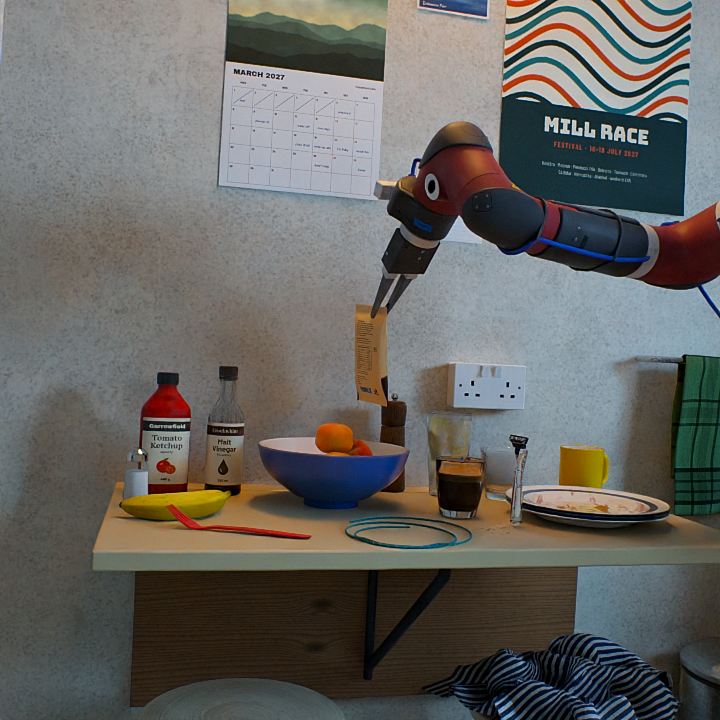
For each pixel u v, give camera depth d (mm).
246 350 1494
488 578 1590
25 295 1403
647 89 1676
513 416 1619
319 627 1513
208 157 1472
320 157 1518
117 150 1435
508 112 1605
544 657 1336
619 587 1681
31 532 1411
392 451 1403
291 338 1513
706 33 1710
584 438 1656
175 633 1452
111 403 1440
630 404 1680
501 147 1602
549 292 1633
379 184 1323
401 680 1552
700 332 1716
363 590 1532
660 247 1253
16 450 1403
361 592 1531
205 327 1476
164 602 1446
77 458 1428
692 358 1638
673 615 1713
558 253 1169
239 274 1489
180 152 1460
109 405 1439
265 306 1501
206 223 1473
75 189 1419
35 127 1402
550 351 1636
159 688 1446
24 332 1404
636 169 1673
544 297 1631
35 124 1402
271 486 1487
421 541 1102
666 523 1318
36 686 1416
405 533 1147
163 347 1459
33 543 1412
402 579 1549
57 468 1420
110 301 1436
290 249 1510
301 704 1260
